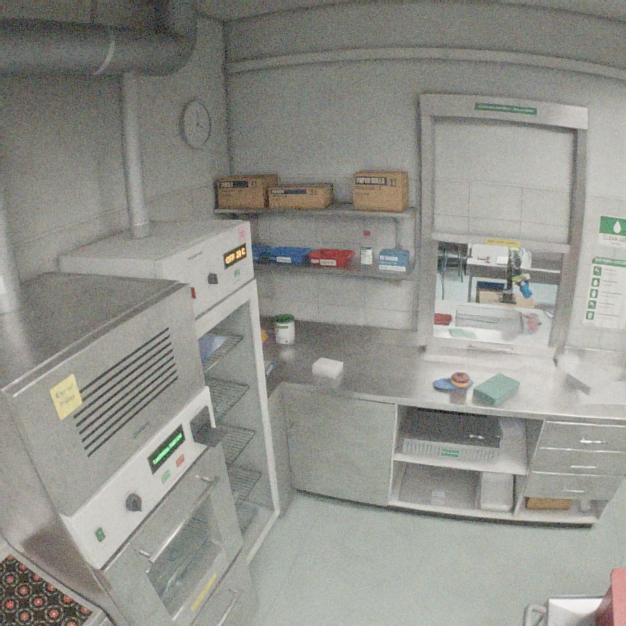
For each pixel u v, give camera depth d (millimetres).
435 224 2453
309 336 2963
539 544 2197
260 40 2353
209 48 2290
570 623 950
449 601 1944
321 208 2421
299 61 2302
